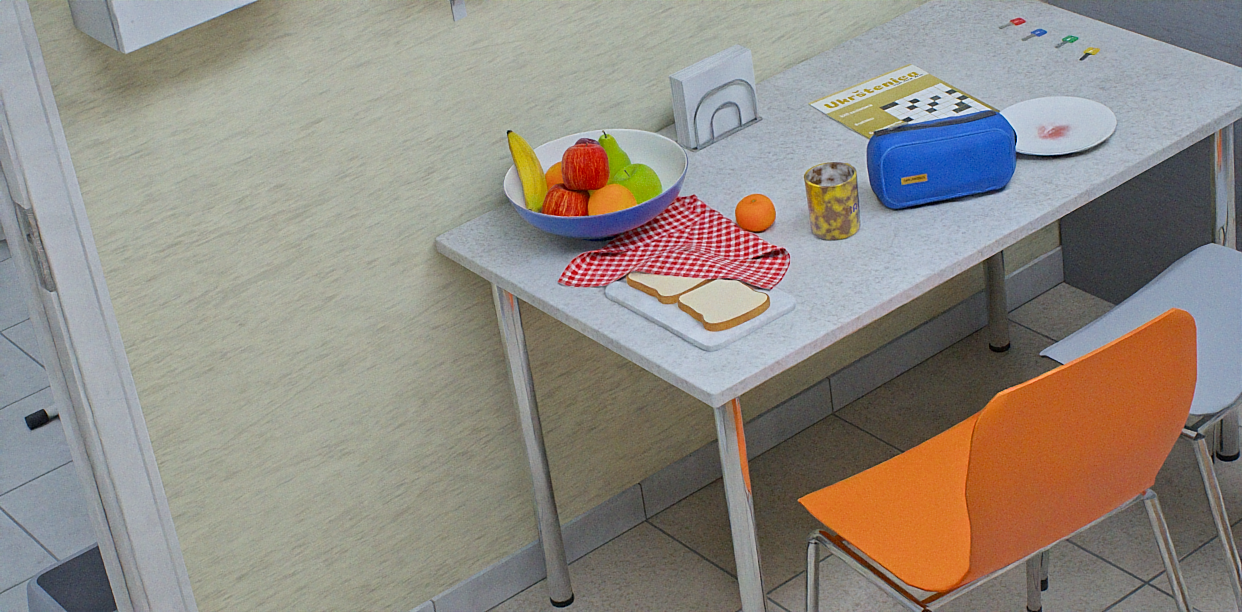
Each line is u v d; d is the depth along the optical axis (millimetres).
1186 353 3349
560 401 4241
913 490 3641
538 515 4174
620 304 3675
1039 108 4015
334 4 3697
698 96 4045
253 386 3834
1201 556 4149
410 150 3871
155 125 3576
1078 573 4154
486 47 3897
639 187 3830
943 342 4796
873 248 3720
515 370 4026
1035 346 4775
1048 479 3307
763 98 4209
